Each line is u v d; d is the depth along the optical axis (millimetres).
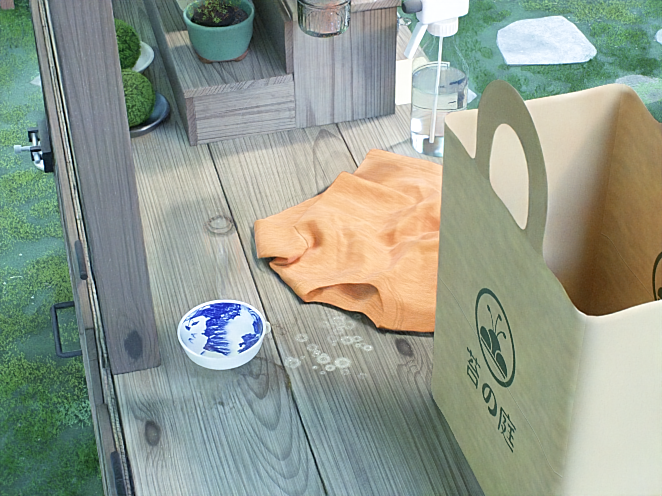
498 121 920
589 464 933
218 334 1292
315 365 1268
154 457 1174
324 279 1366
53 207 2902
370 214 1457
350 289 1355
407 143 1585
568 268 1191
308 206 1476
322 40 1544
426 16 1445
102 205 1131
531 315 932
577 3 3645
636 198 1091
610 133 1104
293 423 1205
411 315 1318
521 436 1005
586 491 953
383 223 1446
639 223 1095
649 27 3538
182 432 1199
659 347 879
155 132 1615
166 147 1587
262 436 1193
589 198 1146
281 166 1549
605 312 1204
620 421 916
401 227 1412
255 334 1289
